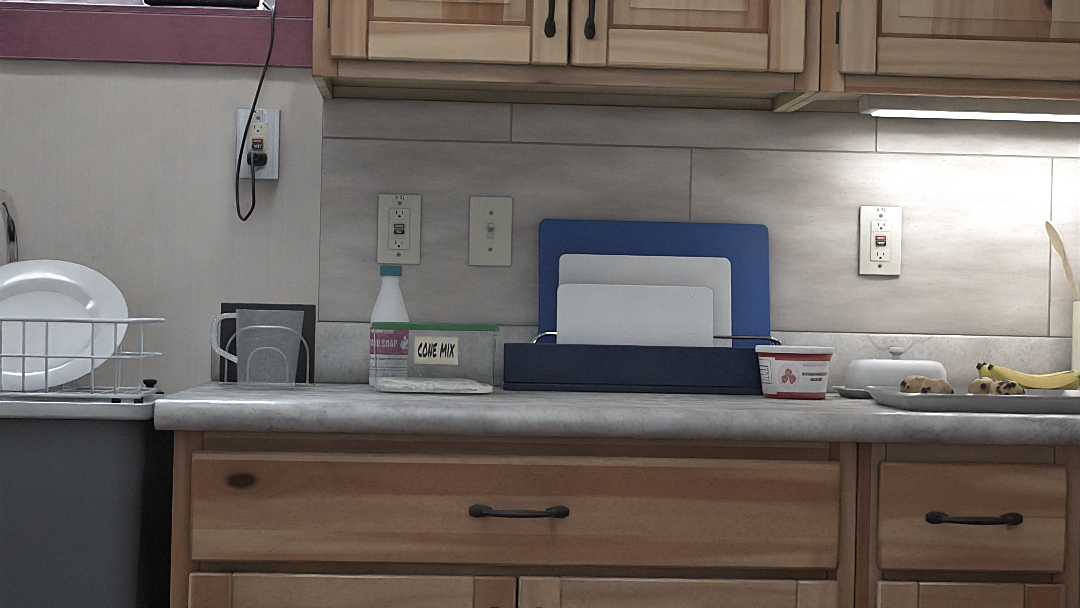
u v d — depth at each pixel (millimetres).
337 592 2432
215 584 2421
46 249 3024
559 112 3070
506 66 2766
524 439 2469
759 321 3042
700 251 3062
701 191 3084
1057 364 3107
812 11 2795
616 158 3076
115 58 3012
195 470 2420
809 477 2472
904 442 2477
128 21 3013
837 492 2474
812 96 2862
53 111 3026
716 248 3065
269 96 3048
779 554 2469
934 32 2796
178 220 3038
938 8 2788
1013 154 3118
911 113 2961
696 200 3084
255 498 2425
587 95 3081
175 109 3038
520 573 2468
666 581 2459
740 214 3088
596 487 2454
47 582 2456
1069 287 3123
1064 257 3027
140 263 3033
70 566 2457
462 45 2741
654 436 2449
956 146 3112
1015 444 2486
